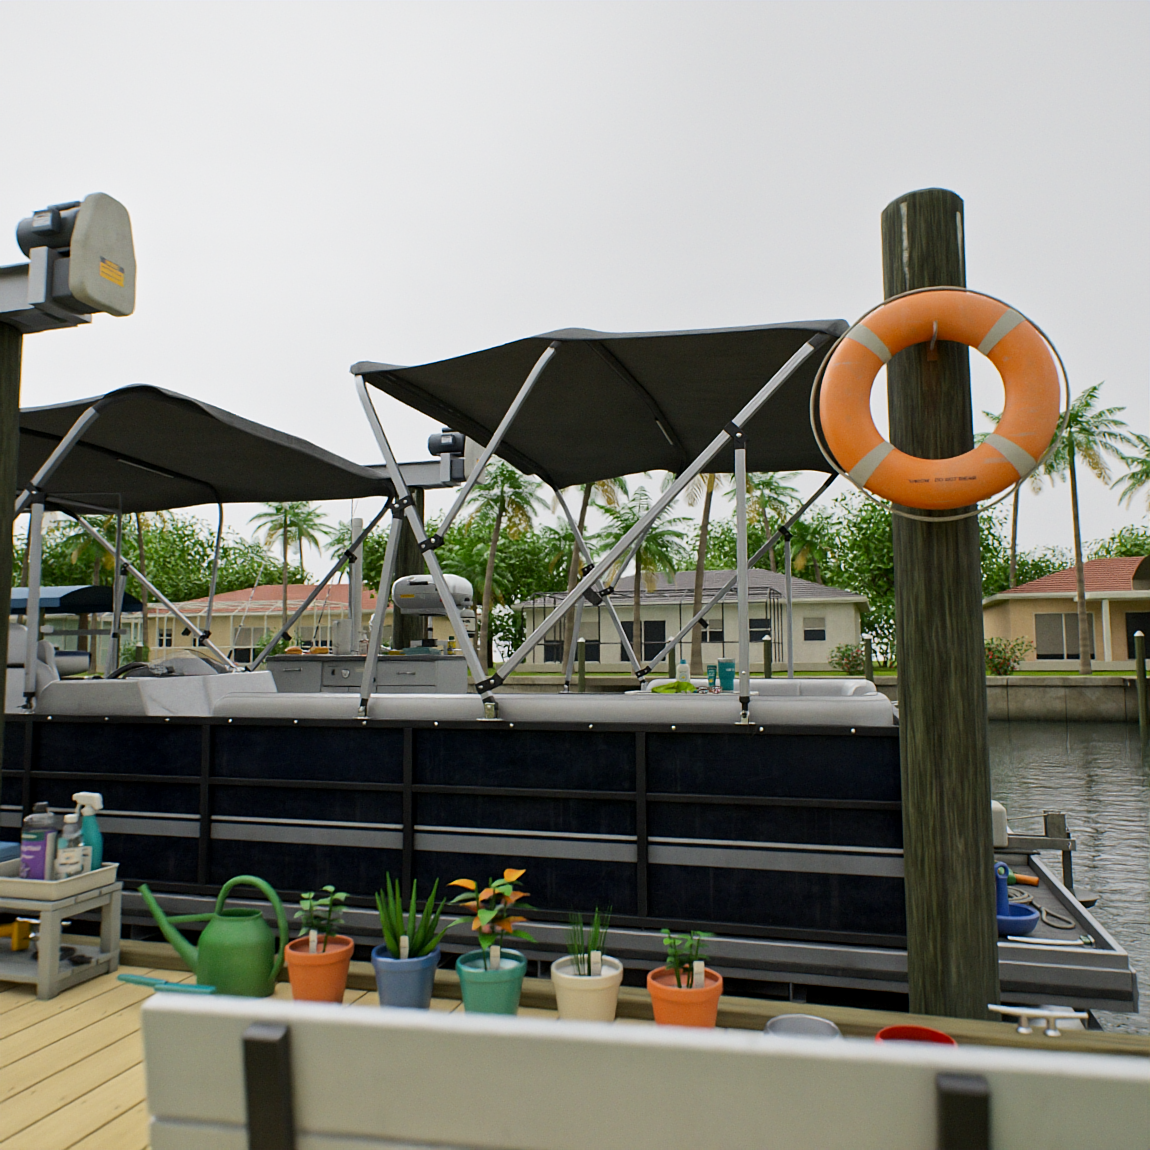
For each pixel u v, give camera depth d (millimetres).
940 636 2333
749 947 2887
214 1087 968
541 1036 899
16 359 3412
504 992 2195
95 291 3217
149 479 6203
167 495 6593
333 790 3392
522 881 3166
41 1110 1834
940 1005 2268
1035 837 3982
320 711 3459
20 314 3315
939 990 2271
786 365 3030
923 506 2277
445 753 3284
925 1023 2130
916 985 2325
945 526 2352
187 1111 975
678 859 3026
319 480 5940
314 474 5776
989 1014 2254
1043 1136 819
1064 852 3973
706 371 3817
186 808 3558
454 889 3231
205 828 3499
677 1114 879
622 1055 885
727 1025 2219
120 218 3340
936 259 2415
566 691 5794
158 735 3621
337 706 3441
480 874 3210
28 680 3773
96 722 3677
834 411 2347
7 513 3352
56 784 3735
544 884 3144
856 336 2362
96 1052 2112
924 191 2443
